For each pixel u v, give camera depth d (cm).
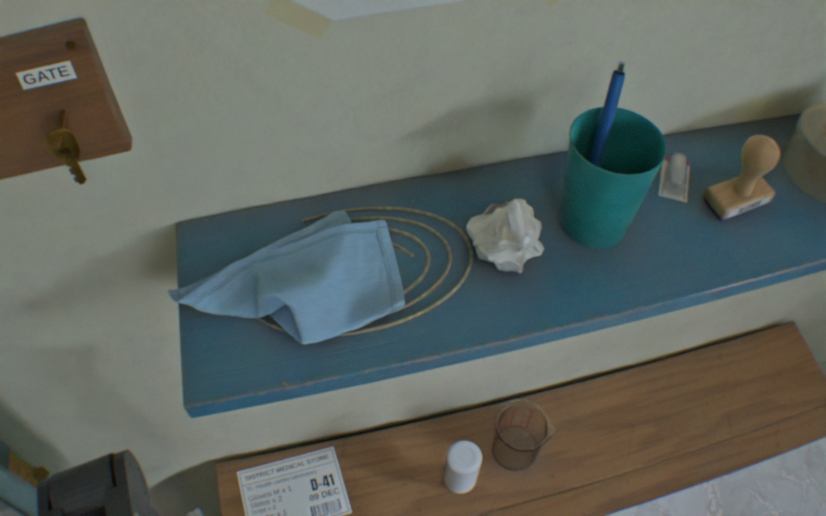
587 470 93.7
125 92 44.7
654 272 52.0
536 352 92.8
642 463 94.0
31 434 79.3
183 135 49.1
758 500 89.1
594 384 102.2
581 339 93.2
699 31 52.6
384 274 52.1
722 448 94.7
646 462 94.0
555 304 50.4
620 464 94.0
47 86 40.7
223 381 46.7
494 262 51.3
